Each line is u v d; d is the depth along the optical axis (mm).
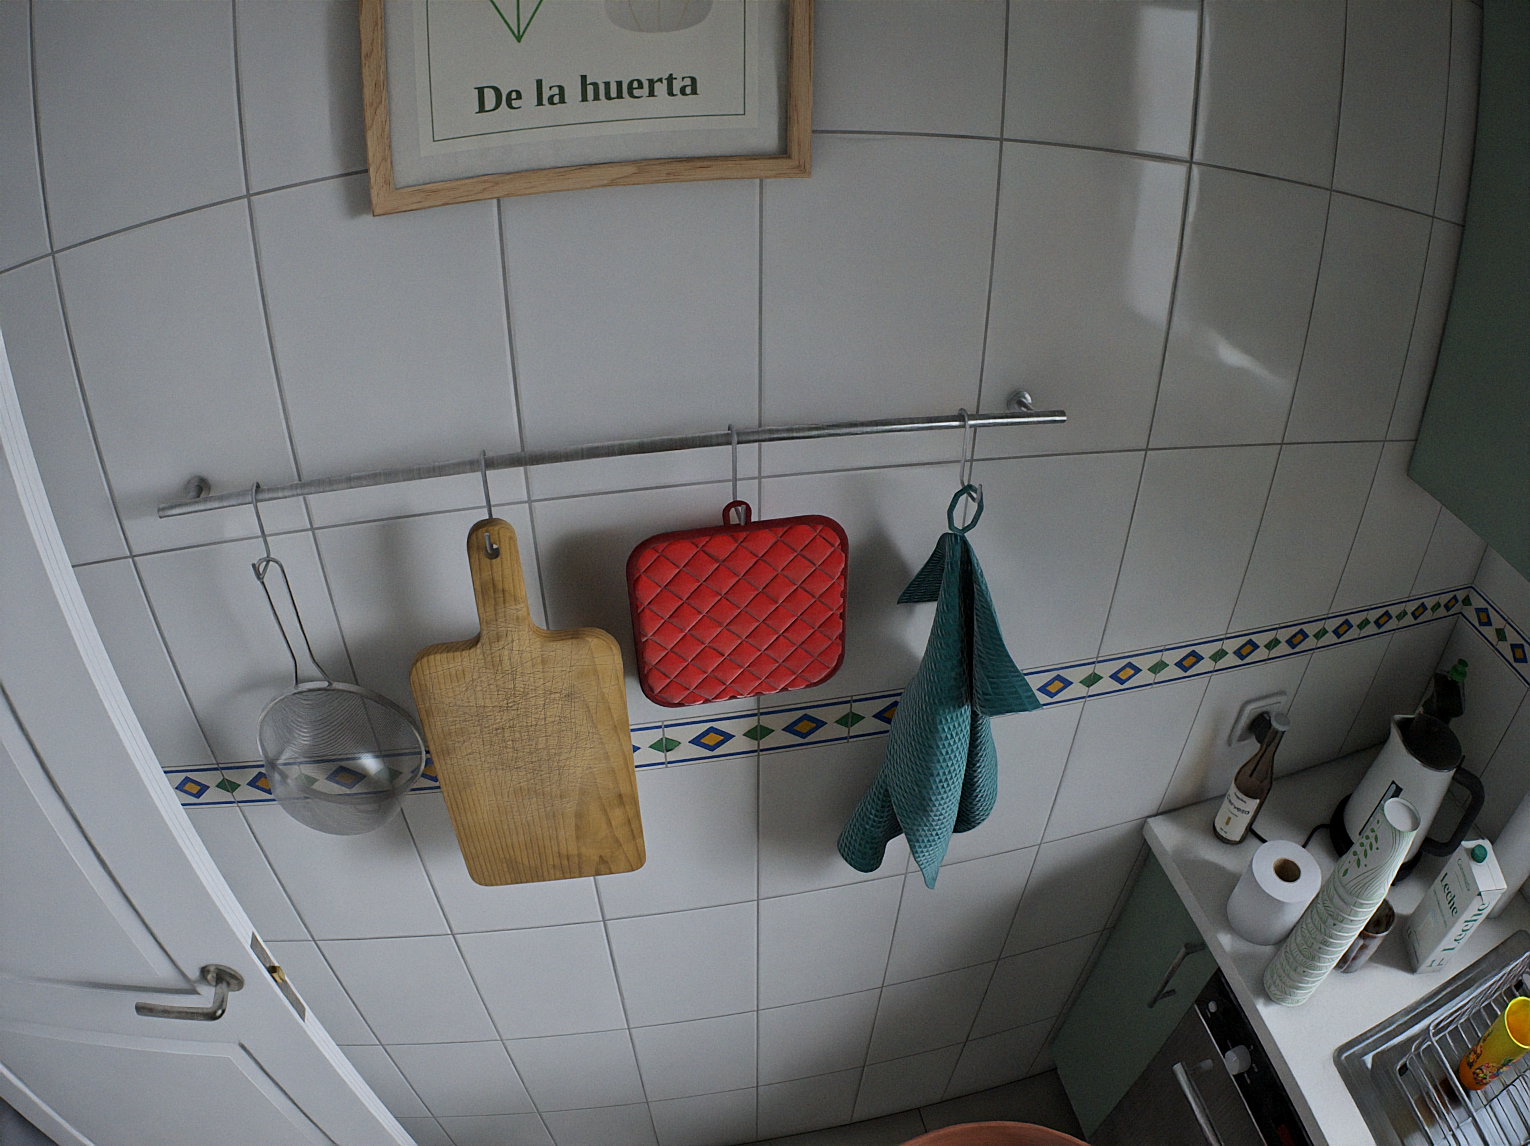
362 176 593
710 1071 1424
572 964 1166
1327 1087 841
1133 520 927
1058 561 936
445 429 725
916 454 831
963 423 773
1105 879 1324
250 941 846
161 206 556
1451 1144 699
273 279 618
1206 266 772
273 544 744
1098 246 744
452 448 736
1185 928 1198
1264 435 901
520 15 544
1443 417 893
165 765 850
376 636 820
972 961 1374
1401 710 1304
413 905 1042
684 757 982
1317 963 898
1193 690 1110
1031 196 708
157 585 735
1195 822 1235
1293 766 1291
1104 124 678
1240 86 669
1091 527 920
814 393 777
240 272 607
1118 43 636
